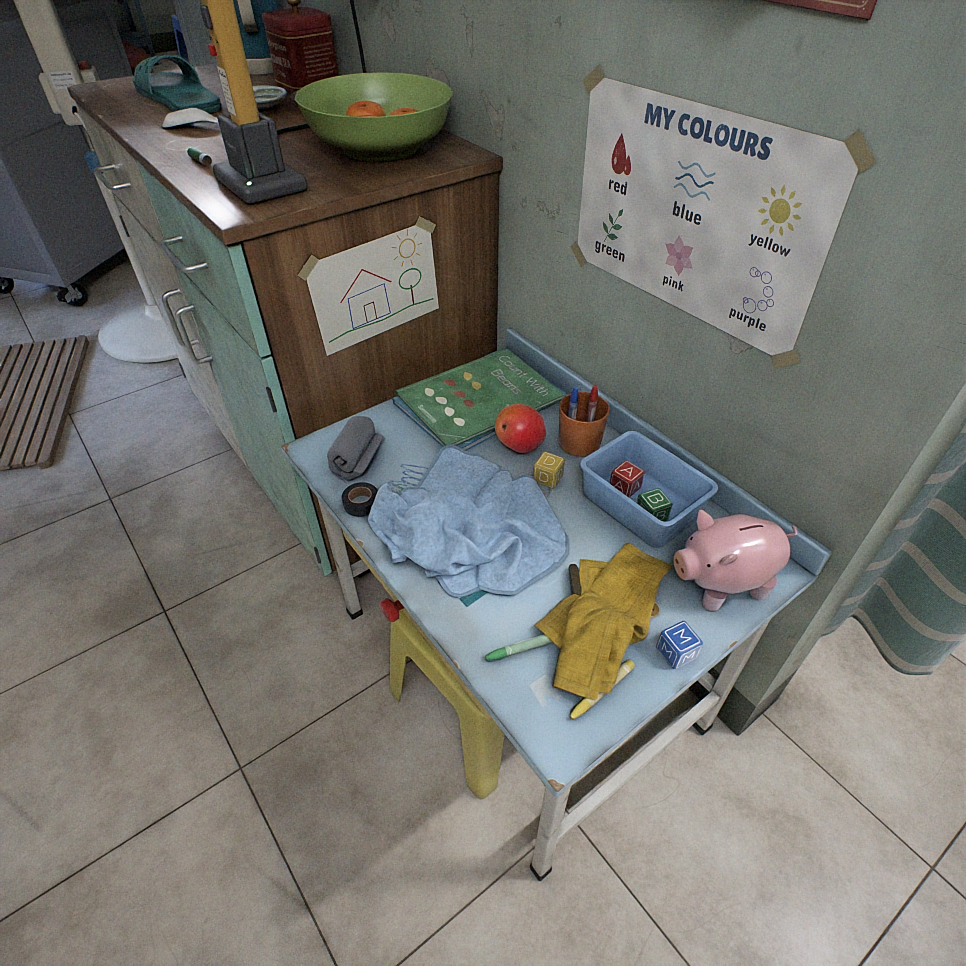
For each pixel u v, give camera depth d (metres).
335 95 1.023
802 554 0.835
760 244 0.714
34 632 1.296
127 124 1.080
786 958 0.931
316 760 1.123
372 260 0.960
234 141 0.834
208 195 0.876
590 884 0.995
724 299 0.782
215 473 1.618
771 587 0.786
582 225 0.919
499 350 1.171
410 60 1.074
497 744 1.003
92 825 1.047
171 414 1.778
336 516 0.903
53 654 1.262
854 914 0.970
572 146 0.872
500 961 0.926
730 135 0.687
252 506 1.540
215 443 1.696
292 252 0.878
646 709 0.707
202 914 0.963
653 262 0.845
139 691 1.209
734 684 1.103
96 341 2.025
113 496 1.559
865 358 0.676
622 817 1.062
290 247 0.873
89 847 1.025
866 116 0.580
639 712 0.705
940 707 1.201
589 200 0.888
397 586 0.819
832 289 0.672
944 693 1.220
